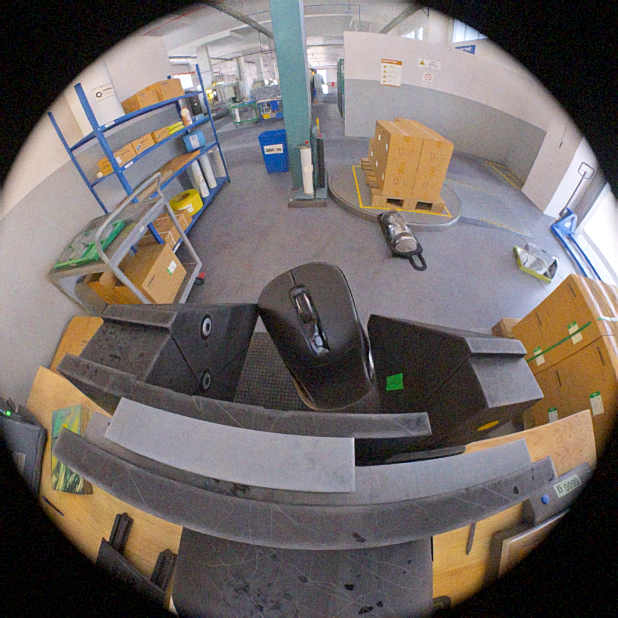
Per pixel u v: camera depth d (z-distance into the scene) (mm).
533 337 844
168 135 1495
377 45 2140
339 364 119
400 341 88
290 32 919
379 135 1766
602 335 397
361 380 123
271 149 2566
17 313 668
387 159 1611
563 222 1787
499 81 1925
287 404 1180
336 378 120
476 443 308
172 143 1978
